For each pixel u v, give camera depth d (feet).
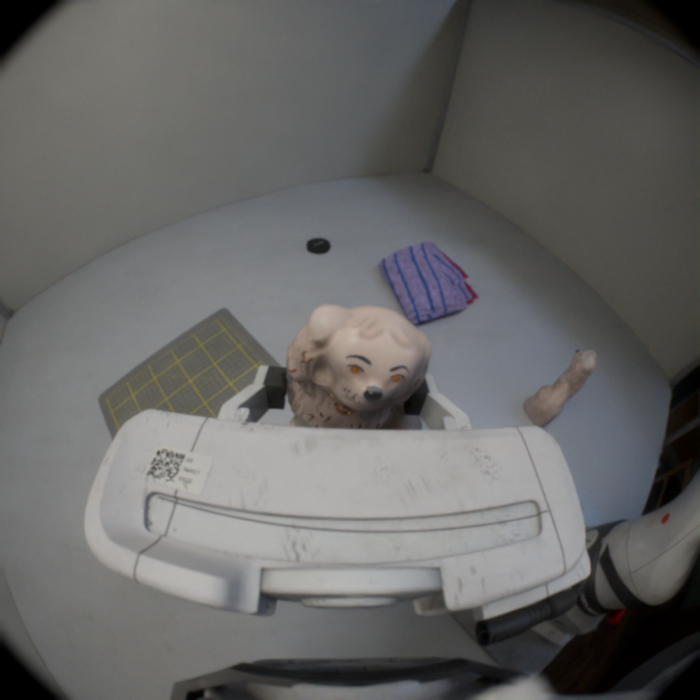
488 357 1.645
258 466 0.303
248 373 1.401
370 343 0.339
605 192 1.795
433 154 3.320
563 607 0.184
